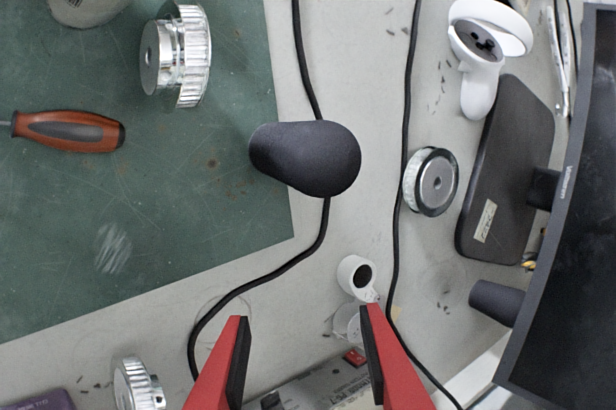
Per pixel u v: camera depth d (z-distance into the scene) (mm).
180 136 308
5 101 231
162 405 282
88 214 282
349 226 420
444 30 436
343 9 360
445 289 537
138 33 272
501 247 572
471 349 622
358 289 417
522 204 582
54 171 262
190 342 342
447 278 534
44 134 233
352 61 378
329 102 375
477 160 505
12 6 215
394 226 449
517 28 356
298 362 425
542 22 556
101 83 267
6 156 241
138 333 325
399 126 428
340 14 360
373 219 436
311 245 400
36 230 263
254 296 378
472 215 511
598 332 390
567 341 418
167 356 343
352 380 404
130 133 287
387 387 87
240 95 326
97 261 293
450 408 555
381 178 429
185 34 223
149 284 319
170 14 240
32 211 259
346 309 441
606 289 393
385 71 402
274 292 389
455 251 530
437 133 462
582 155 442
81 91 260
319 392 394
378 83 401
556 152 647
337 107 381
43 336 280
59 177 265
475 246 531
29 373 277
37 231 264
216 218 339
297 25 334
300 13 339
